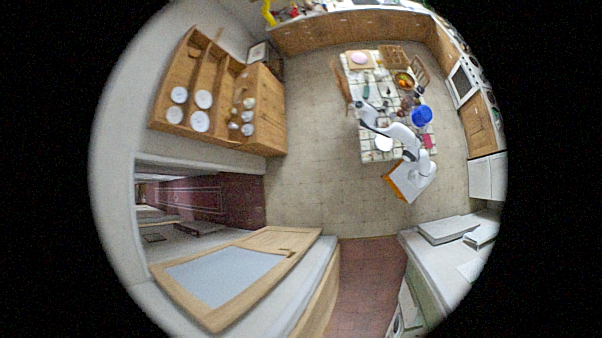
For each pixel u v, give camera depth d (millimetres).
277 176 2547
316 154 2348
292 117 2535
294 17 1661
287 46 2315
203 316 408
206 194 3158
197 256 1117
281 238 1866
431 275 642
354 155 2149
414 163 1340
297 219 2374
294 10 1530
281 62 2581
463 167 1454
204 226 2511
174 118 1098
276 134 2158
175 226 2361
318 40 2175
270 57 2855
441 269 653
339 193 2185
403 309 1167
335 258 1701
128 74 543
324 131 2329
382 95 1359
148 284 559
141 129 801
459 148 1498
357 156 2133
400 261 1737
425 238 1314
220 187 2994
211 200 3082
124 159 651
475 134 1110
